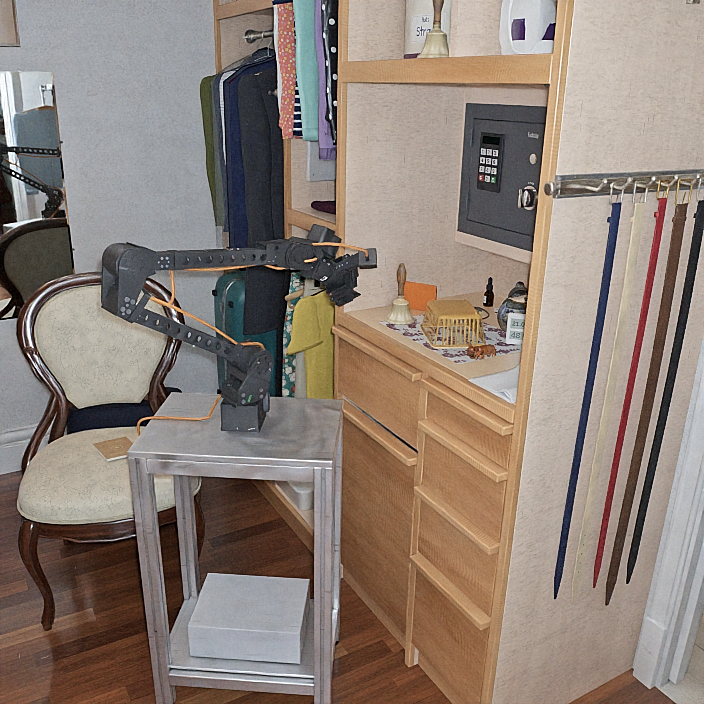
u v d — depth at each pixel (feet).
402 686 6.227
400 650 6.638
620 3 3.874
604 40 3.900
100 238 9.232
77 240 9.095
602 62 3.943
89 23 8.363
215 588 6.193
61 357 7.368
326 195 8.212
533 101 5.729
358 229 6.349
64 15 8.203
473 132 6.410
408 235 6.640
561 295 4.371
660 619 6.037
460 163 6.662
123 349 7.528
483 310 6.635
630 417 5.150
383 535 6.449
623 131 4.196
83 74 8.510
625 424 4.926
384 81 5.278
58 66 8.346
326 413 5.643
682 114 4.411
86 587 7.380
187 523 6.284
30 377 9.341
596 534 5.416
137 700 6.012
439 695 6.136
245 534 8.343
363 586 6.988
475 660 5.452
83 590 7.334
